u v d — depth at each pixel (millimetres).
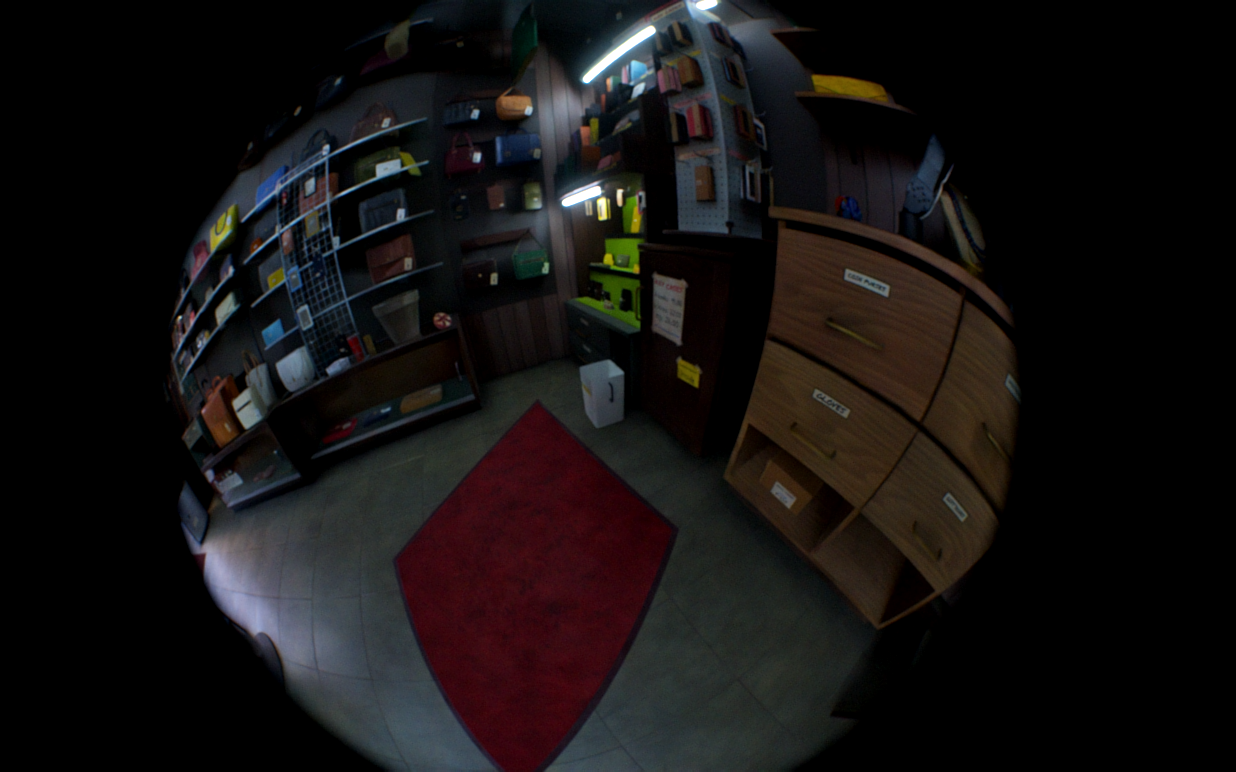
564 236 1424
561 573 657
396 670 308
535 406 1365
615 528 775
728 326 640
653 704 309
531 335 1654
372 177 636
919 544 159
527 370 1719
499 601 575
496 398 1468
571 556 703
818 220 278
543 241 1383
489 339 1536
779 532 638
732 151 463
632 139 623
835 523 450
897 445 250
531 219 1283
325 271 644
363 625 398
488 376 1648
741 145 459
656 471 961
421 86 488
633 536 744
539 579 641
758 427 598
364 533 711
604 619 532
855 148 229
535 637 489
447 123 695
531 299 1538
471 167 894
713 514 772
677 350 855
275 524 576
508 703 310
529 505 868
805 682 213
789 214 325
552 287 1555
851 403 345
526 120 917
